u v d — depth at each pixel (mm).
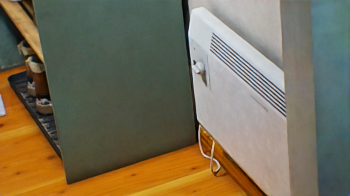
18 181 3177
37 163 3261
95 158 3129
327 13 1773
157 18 3007
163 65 3086
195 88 2944
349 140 1924
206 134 3206
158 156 3223
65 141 3058
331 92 1854
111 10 2932
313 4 1752
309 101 1868
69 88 2985
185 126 3219
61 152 3078
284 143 2432
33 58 3482
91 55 2968
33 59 3484
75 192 3088
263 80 2474
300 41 1832
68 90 2986
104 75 3015
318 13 1765
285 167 2469
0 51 3842
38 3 2827
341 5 1778
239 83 2600
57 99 2984
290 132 1993
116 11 2940
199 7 2955
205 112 2921
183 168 3146
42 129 3399
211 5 2859
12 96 3693
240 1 2650
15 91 3680
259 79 2496
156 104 3137
